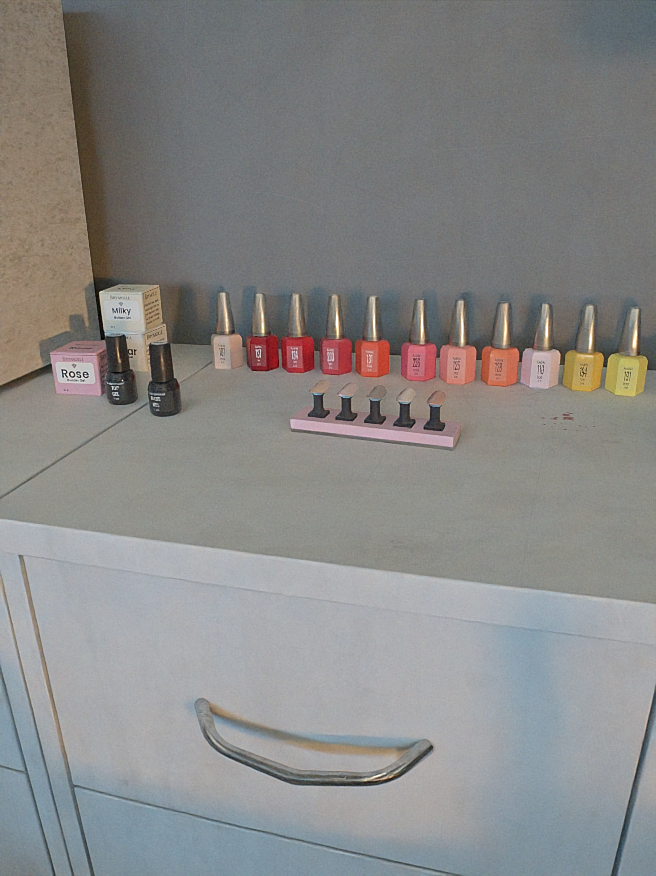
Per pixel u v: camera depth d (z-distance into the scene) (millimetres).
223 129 762
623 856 416
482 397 645
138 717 482
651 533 405
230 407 628
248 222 793
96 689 483
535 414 600
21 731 523
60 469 504
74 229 762
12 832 578
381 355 703
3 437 566
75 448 543
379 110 714
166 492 466
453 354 673
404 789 441
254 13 711
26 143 674
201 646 442
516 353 670
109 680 476
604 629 350
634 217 688
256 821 489
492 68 673
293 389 675
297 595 393
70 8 757
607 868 422
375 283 781
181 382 710
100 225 842
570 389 664
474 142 702
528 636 377
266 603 415
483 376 686
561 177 693
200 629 437
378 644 405
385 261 769
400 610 378
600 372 658
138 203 819
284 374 724
